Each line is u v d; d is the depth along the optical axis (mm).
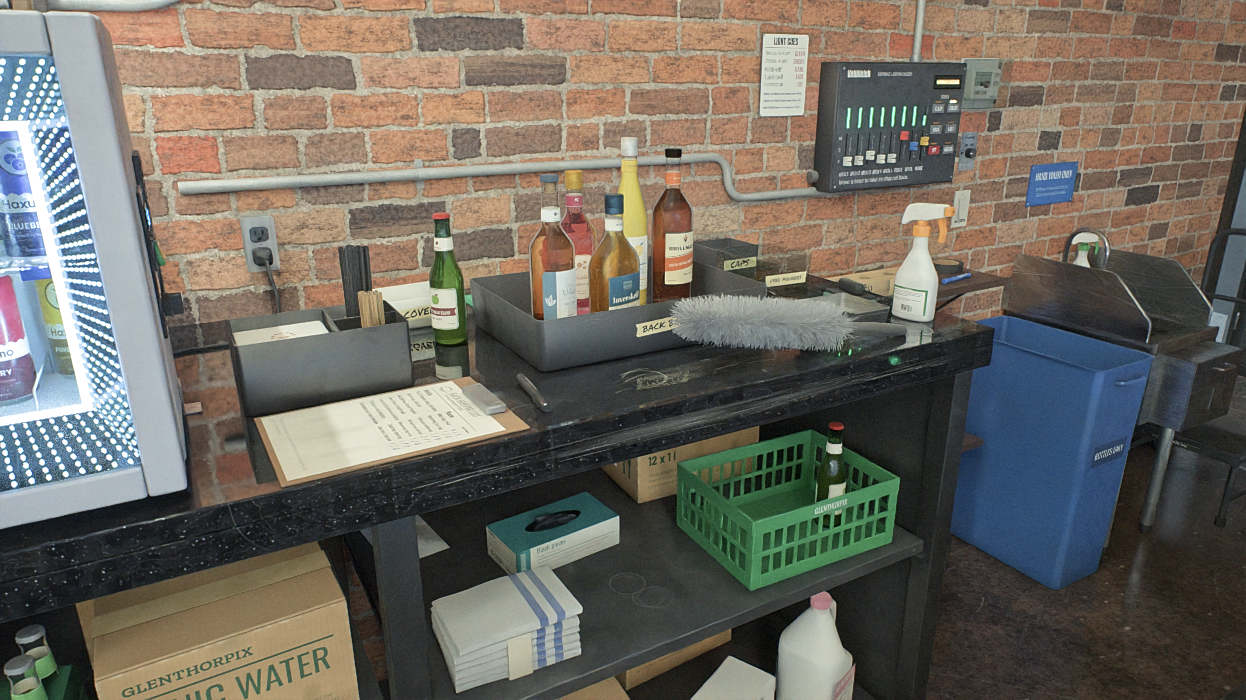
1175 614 2375
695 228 2074
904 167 2284
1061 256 2912
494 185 1773
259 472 958
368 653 1942
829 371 1312
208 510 881
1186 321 2609
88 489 830
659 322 1352
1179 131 3069
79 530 836
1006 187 2650
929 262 1516
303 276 1626
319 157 1579
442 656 1337
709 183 2057
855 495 1561
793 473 1849
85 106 740
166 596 1119
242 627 1055
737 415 1236
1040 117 2637
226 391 1209
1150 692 2074
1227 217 3413
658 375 1268
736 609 1453
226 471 961
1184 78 2987
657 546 1650
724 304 1284
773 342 1304
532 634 1278
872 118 2172
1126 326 2441
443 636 1277
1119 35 2724
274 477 946
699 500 1737
